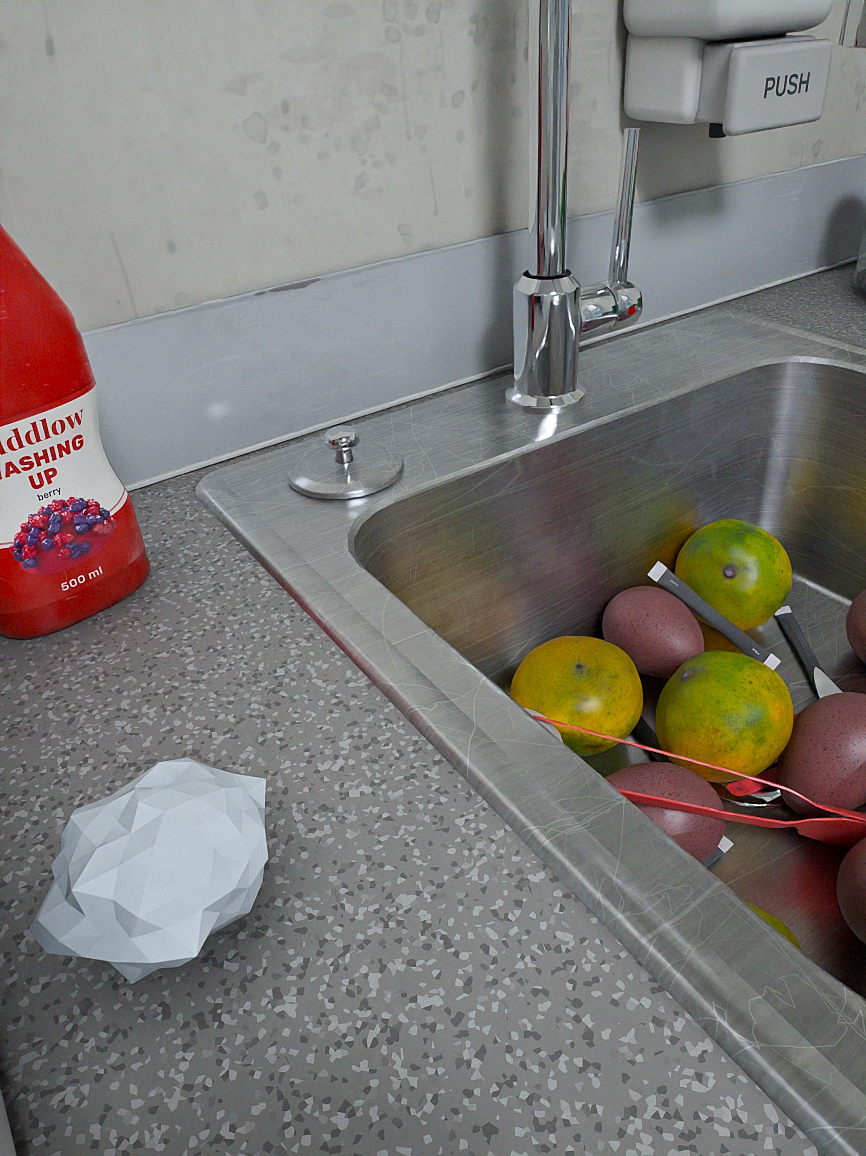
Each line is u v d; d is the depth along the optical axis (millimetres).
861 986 396
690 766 478
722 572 582
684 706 474
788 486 643
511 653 570
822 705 472
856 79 696
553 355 525
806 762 460
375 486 467
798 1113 200
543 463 517
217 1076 219
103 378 461
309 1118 209
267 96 449
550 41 437
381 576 476
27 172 404
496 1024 226
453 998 233
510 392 557
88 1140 208
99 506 374
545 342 521
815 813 464
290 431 541
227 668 357
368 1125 207
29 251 419
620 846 268
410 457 504
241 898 241
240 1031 229
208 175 450
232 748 318
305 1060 221
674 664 549
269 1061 222
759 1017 219
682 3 495
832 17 649
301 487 471
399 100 490
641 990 231
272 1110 211
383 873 268
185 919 227
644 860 263
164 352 473
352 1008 232
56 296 337
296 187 480
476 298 575
